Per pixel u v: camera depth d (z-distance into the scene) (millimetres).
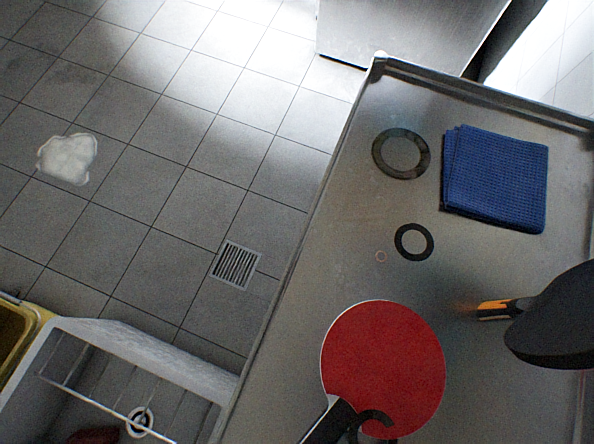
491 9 1130
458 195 501
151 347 1008
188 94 1566
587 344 244
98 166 1429
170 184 1402
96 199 1375
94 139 1476
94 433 1030
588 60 754
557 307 317
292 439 402
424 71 582
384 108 574
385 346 422
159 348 1041
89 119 1513
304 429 406
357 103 561
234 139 1482
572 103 752
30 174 1413
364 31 1398
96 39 1682
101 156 1446
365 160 537
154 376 1119
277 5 1776
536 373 429
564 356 254
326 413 399
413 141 549
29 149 1456
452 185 509
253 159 1447
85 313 1217
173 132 1492
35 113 1522
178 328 1201
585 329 260
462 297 462
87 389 1104
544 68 954
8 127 1495
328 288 465
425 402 400
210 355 1170
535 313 338
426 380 409
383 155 541
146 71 1613
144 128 1498
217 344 1185
